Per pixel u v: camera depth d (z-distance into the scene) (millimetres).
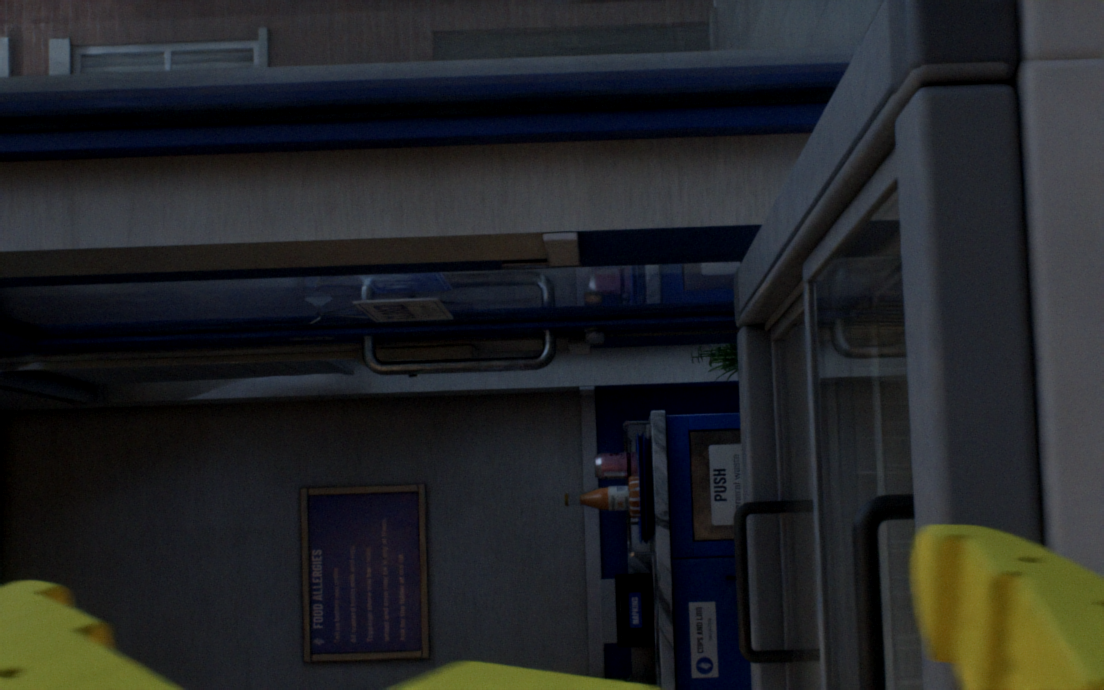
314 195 1915
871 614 836
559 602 4449
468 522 4471
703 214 1908
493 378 4303
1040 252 763
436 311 2621
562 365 4304
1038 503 755
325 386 4306
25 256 1956
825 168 1081
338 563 4460
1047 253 762
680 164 1913
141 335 2973
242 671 4443
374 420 4498
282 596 4459
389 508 4471
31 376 3806
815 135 1125
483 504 4474
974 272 762
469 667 88
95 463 4497
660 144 1916
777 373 1756
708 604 3890
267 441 4496
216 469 4491
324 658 4432
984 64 770
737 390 4493
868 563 839
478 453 4486
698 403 4491
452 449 4488
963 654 141
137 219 1915
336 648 4441
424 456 4487
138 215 1916
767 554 1760
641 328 3037
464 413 4496
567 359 4305
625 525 4465
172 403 4429
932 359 761
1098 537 751
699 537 3910
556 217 1910
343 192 1915
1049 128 767
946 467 755
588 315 2960
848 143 980
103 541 4478
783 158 1912
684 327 3045
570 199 1911
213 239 1912
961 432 755
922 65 771
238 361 3198
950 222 764
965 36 771
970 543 140
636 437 4165
